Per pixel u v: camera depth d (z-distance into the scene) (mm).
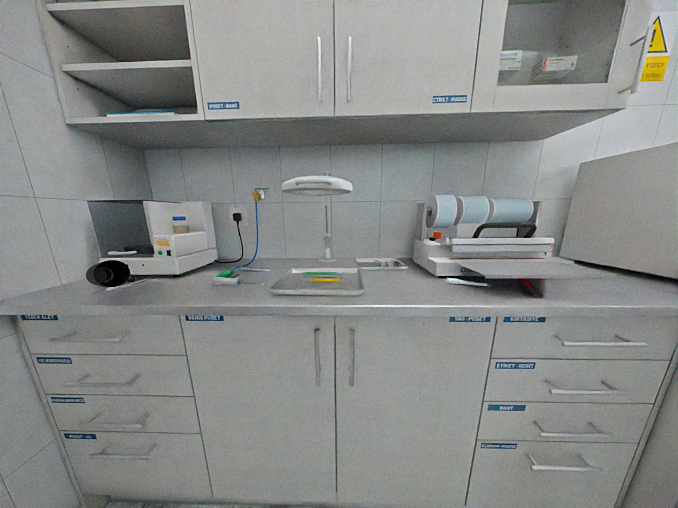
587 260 917
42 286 696
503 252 801
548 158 1014
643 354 586
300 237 1133
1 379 611
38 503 684
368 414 658
